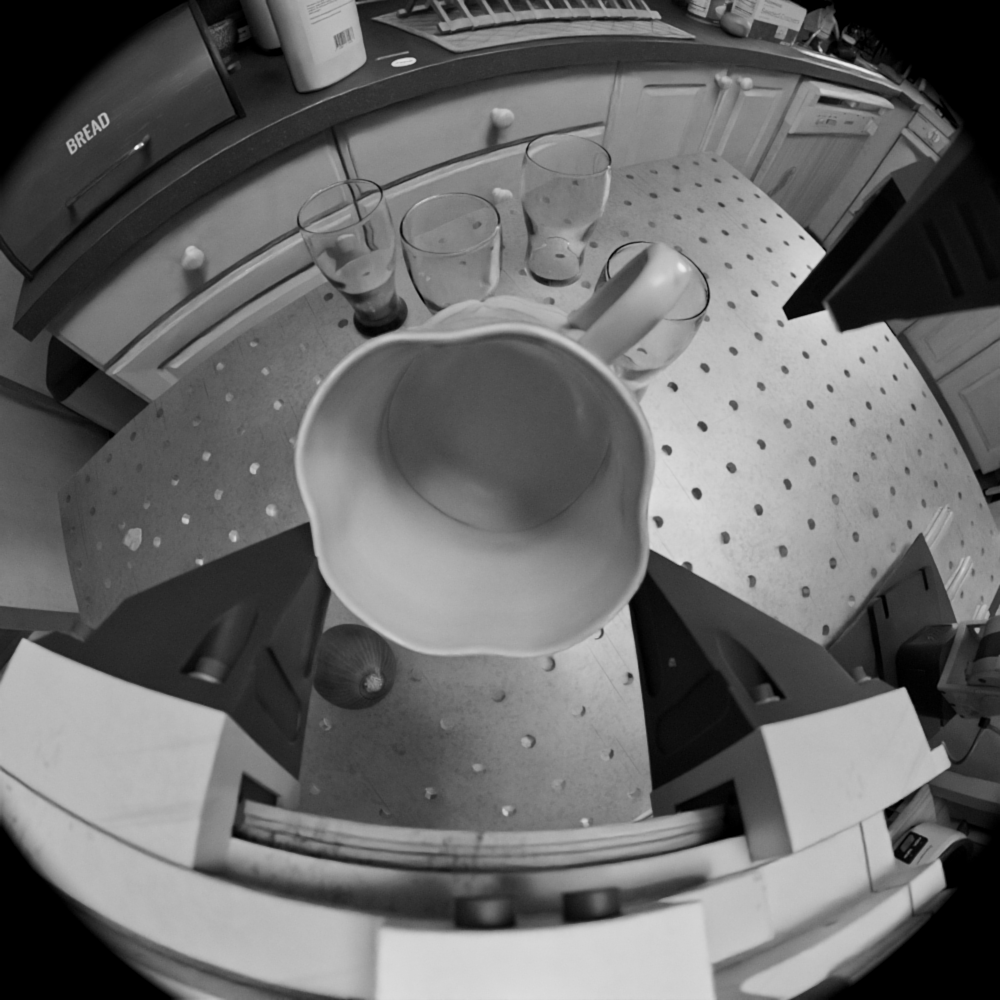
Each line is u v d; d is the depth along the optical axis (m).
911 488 0.397
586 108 0.497
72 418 0.908
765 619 0.081
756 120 0.627
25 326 0.272
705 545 0.383
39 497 0.679
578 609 0.090
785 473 0.400
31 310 0.266
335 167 0.422
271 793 0.055
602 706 0.350
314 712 0.347
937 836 0.384
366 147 0.416
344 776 0.332
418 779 0.333
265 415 0.415
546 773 0.335
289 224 0.460
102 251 0.292
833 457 0.405
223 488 0.397
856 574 0.374
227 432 0.411
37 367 0.719
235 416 0.416
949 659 0.248
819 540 0.383
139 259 0.351
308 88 0.311
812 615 0.365
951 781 0.452
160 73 0.210
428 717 0.348
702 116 0.583
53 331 0.325
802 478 0.399
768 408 0.418
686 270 0.066
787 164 0.804
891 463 0.405
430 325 0.126
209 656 0.054
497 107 0.443
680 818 0.052
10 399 0.629
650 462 0.070
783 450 0.406
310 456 0.079
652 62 0.431
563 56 0.374
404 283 0.453
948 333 0.988
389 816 0.329
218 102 0.279
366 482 0.109
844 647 0.331
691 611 0.082
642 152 0.640
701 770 0.061
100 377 0.675
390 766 0.336
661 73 0.457
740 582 0.375
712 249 0.474
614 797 0.328
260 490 0.396
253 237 0.443
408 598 0.099
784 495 0.395
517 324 0.064
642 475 0.073
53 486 0.746
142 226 0.307
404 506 0.128
